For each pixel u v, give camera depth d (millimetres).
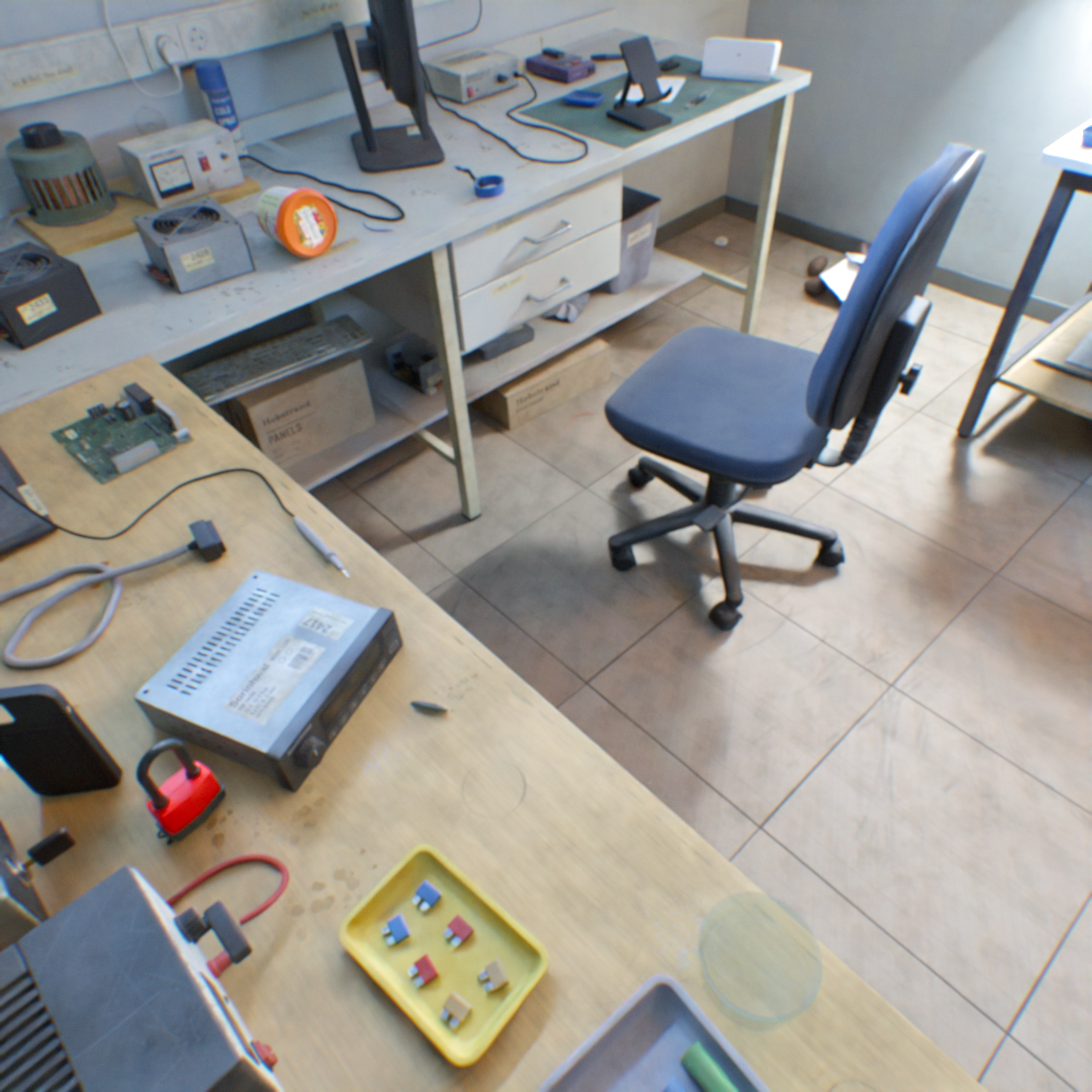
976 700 1717
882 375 1490
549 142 1892
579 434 2400
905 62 2636
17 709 680
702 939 661
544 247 1840
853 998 629
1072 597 1901
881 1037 611
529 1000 635
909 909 1430
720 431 1650
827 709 1714
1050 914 1419
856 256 2906
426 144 1876
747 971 644
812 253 3119
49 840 682
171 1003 533
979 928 1406
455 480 2276
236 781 776
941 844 1508
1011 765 1613
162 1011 530
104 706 842
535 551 2070
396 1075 605
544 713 815
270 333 2261
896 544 2039
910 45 2603
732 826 1543
